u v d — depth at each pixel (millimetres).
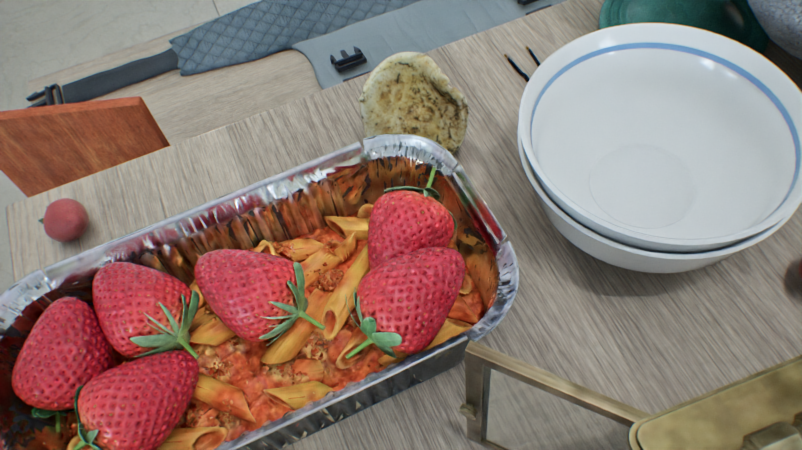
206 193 381
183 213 298
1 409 265
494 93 406
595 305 326
